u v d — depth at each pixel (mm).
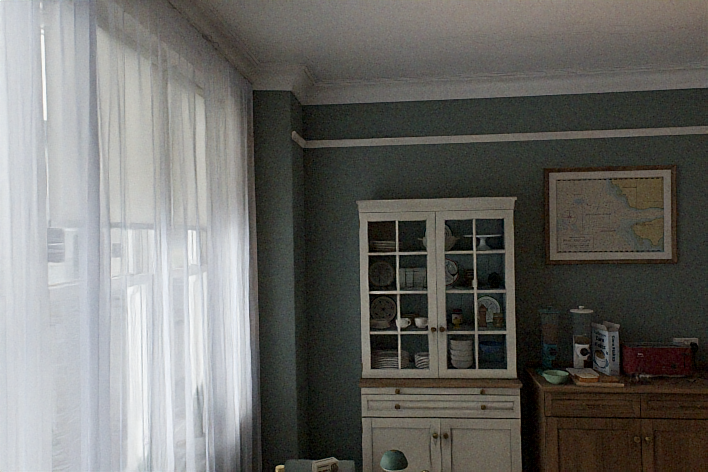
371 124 4020
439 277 3625
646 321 3875
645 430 3380
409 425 3555
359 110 4027
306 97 4031
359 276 4035
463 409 3534
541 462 3553
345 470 3361
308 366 4070
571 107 3906
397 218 3645
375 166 4020
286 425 3651
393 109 4007
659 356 3570
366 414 3576
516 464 3502
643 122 3868
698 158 3840
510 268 3588
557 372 3563
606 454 3400
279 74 3586
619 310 3889
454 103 3971
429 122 3986
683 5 2768
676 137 3851
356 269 4036
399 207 3632
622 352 3682
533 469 3786
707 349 3844
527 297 3939
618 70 3776
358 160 4030
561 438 3425
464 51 3362
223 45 3044
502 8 2735
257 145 3626
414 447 3561
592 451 3407
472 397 3521
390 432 3573
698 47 3412
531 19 2886
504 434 3514
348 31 2993
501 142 3946
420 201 3589
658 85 3839
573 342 3799
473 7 2714
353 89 3978
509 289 3589
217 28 2836
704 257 3841
